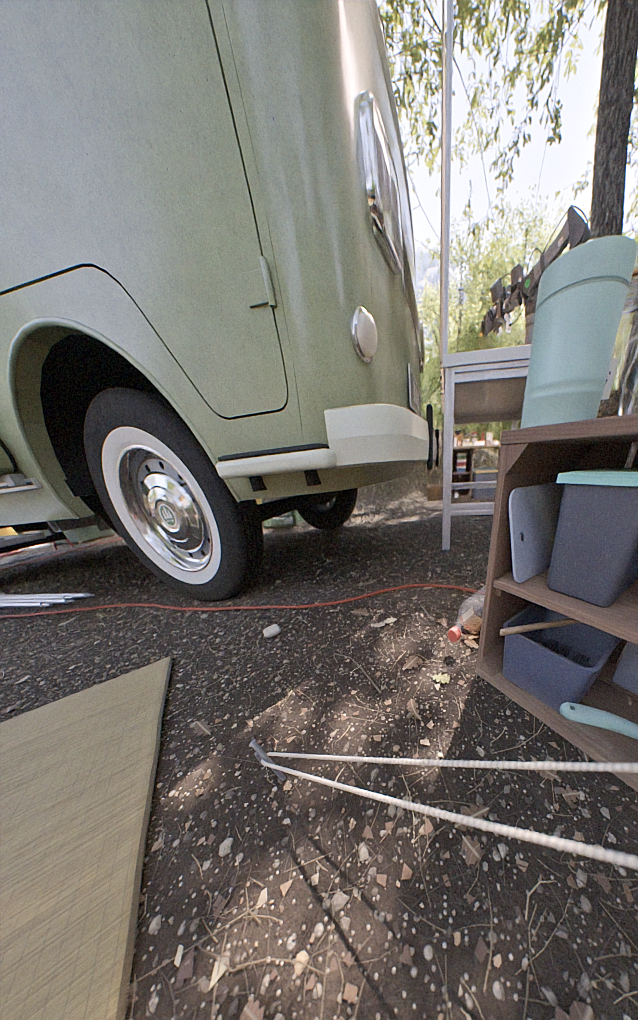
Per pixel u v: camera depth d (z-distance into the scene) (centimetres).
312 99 40.8
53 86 40.4
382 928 28.7
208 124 40.8
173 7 35.5
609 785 39.2
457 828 35.9
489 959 26.0
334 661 69.7
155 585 135.3
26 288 55.1
